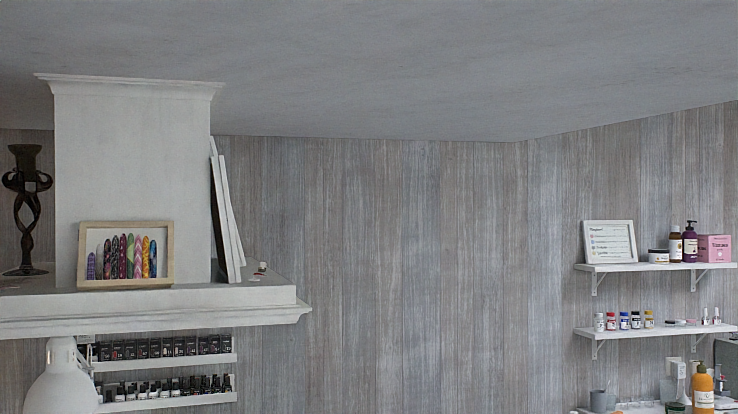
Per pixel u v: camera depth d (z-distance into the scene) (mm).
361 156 2646
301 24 987
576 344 2923
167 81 1410
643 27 1015
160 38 1070
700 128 3095
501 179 2817
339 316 2627
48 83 1366
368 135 2535
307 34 1045
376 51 1160
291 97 1646
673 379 3064
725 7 918
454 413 2766
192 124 1455
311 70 1320
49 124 2185
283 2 881
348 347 2638
